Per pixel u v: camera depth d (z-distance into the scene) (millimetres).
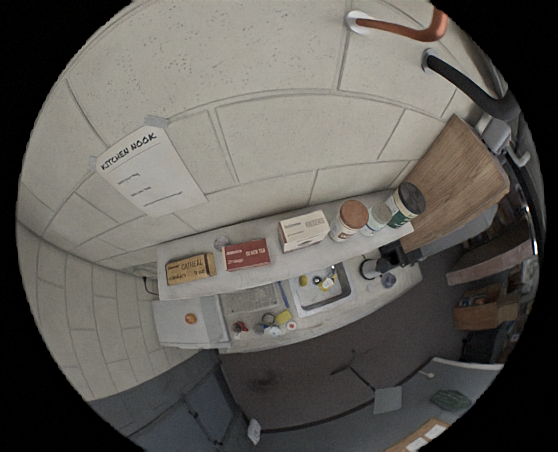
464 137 204
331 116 245
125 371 300
